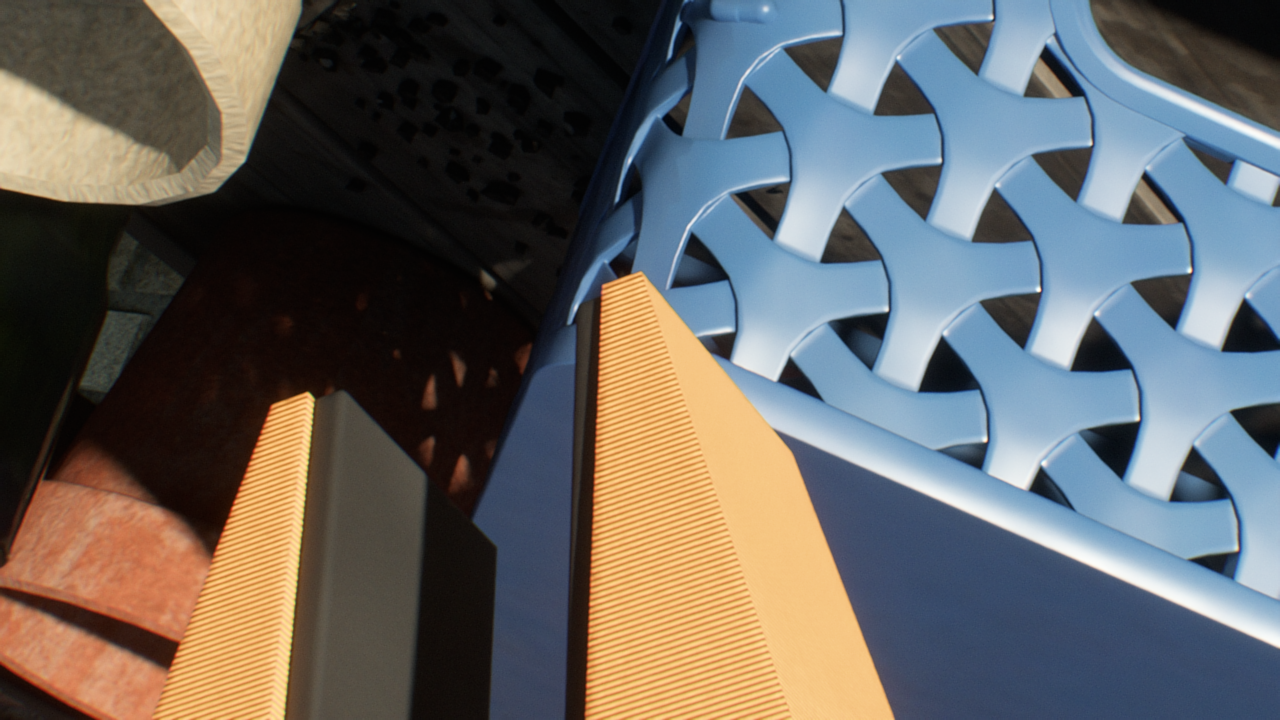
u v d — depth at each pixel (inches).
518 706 23.91
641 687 6.27
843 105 17.35
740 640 6.23
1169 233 17.50
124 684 31.91
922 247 17.22
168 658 32.08
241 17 16.33
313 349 29.34
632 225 17.40
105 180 18.41
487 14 25.13
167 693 6.87
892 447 16.84
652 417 6.71
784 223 17.15
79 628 31.62
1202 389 17.25
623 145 18.75
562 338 17.18
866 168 17.28
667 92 17.73
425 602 7.26
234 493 28.57
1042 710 19.32
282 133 28.87
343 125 28.18
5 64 19.06
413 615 7.19
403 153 28.24
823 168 17.24
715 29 17.63
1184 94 17.68
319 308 29.55
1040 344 17.22
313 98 27.89
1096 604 17.33
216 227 31.66
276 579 6.93
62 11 19.00
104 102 18.63
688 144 17.36
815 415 16.82
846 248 26.55
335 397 7.24
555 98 26.05
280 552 6.98
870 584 18.42
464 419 29.82
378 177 29.16
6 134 18.91
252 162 29.76
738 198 26.64
